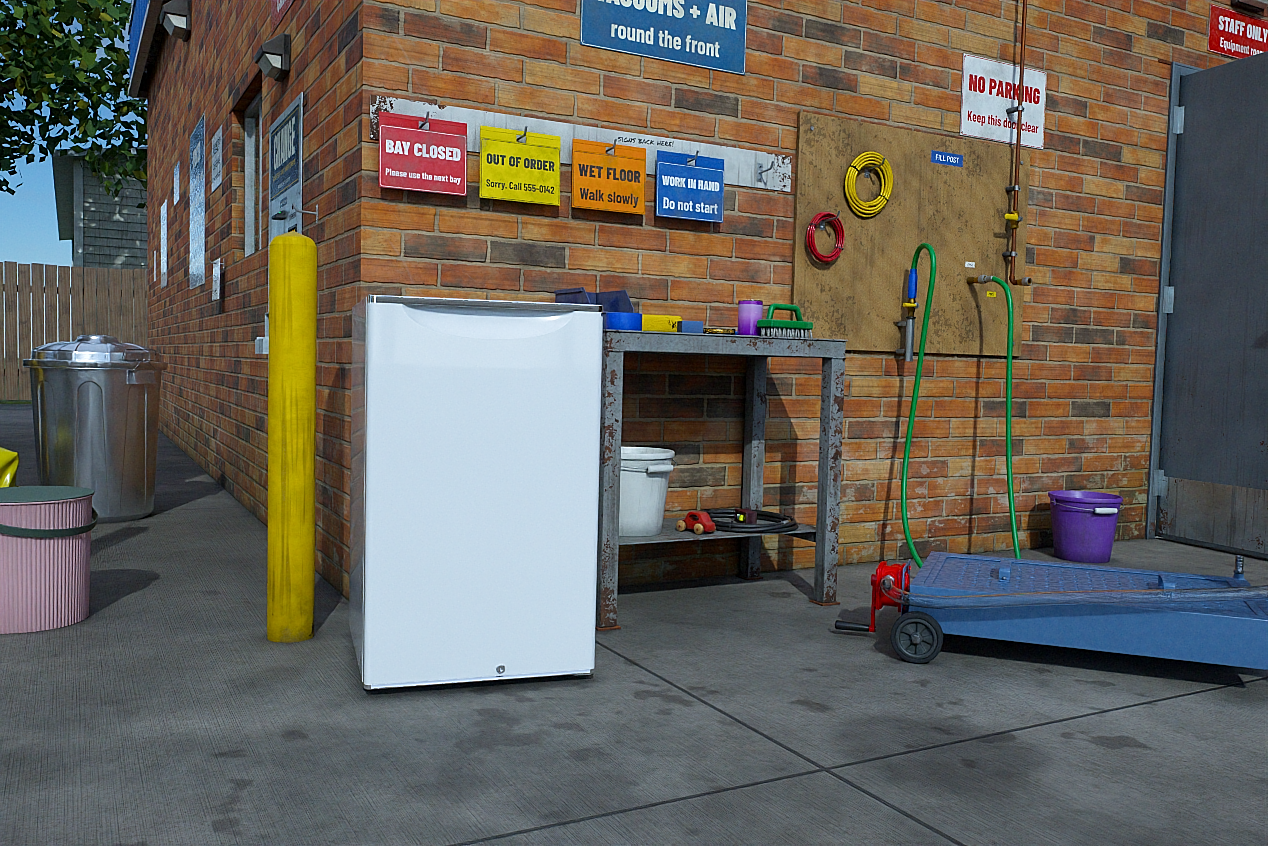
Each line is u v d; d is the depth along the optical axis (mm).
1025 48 4050
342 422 3086
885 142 3722
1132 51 4347
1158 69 4434
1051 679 2443
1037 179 4127
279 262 2531
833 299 3656
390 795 1700
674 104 3322
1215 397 4327
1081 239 4272
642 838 1570
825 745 1977
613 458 2768
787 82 3525
